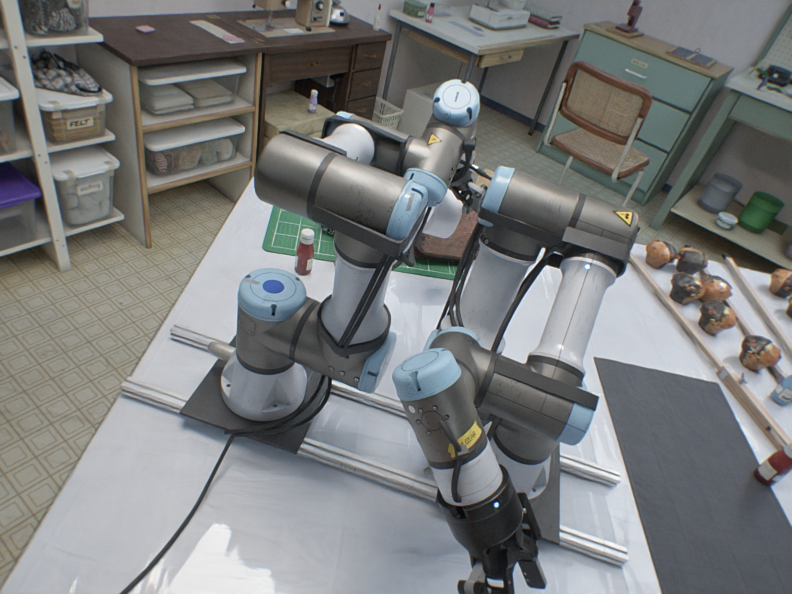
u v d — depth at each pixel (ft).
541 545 2.587
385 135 2.355
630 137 8.180
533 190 2.044
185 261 7.294
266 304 2.299
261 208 4.238
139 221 7.148
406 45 11.163
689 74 10.288
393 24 10.513
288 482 2.556
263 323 2.334
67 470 4.845
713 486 3.077
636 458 3.110
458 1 11.700
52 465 4.850
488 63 9.898
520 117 14.136
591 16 12.190
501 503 1.681
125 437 2.552
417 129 11.110
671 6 11.193
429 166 2.365
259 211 4.201
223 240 3.833
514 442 2.419
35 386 5.407
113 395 5.517
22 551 4.288
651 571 2.606
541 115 13.780
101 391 5.523
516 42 10.260
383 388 3.116
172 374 2.879
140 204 6.941
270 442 2.581
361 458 2.643
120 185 7.085
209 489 2.449
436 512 2.601
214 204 8.442
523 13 11.086
